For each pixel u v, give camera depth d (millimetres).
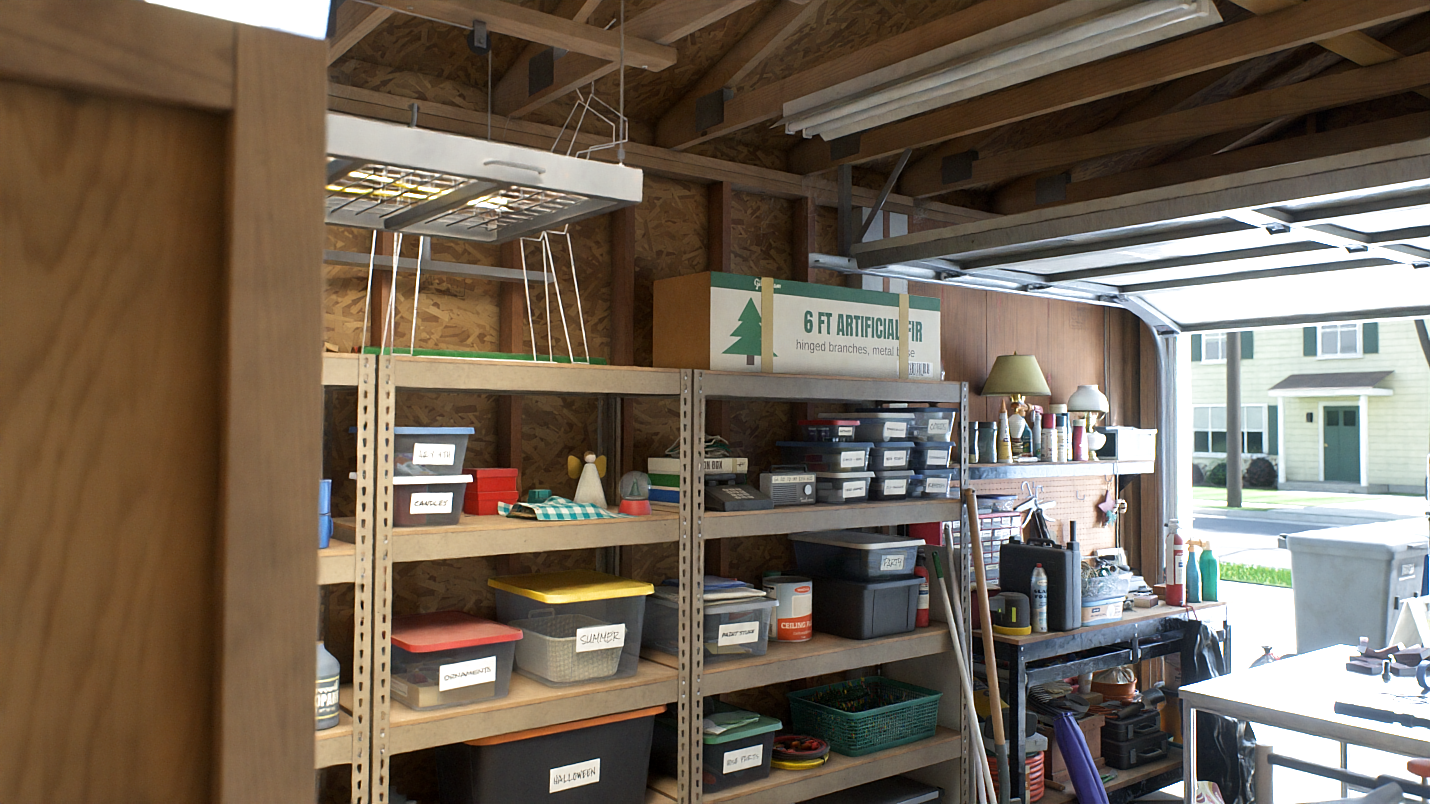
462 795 2847
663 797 3133
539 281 3213
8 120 958
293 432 1063
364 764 2495
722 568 3752
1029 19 2441
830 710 3575
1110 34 2361
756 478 3970
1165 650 4383
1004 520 4354
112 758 997
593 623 3190
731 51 3382
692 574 3084
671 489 3406
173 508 1033
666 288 3371
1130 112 4293
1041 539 4079
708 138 3513
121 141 1012
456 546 2647
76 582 983
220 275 1063
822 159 3933
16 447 957
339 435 3038
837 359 3519
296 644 1061
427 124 3122
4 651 948
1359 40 2837
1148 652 4305
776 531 3281
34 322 967
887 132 3675
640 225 3677
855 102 2899
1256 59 3914
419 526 2670
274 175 1057
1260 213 2973
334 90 2960
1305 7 2583
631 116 3650
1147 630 4304
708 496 3238
